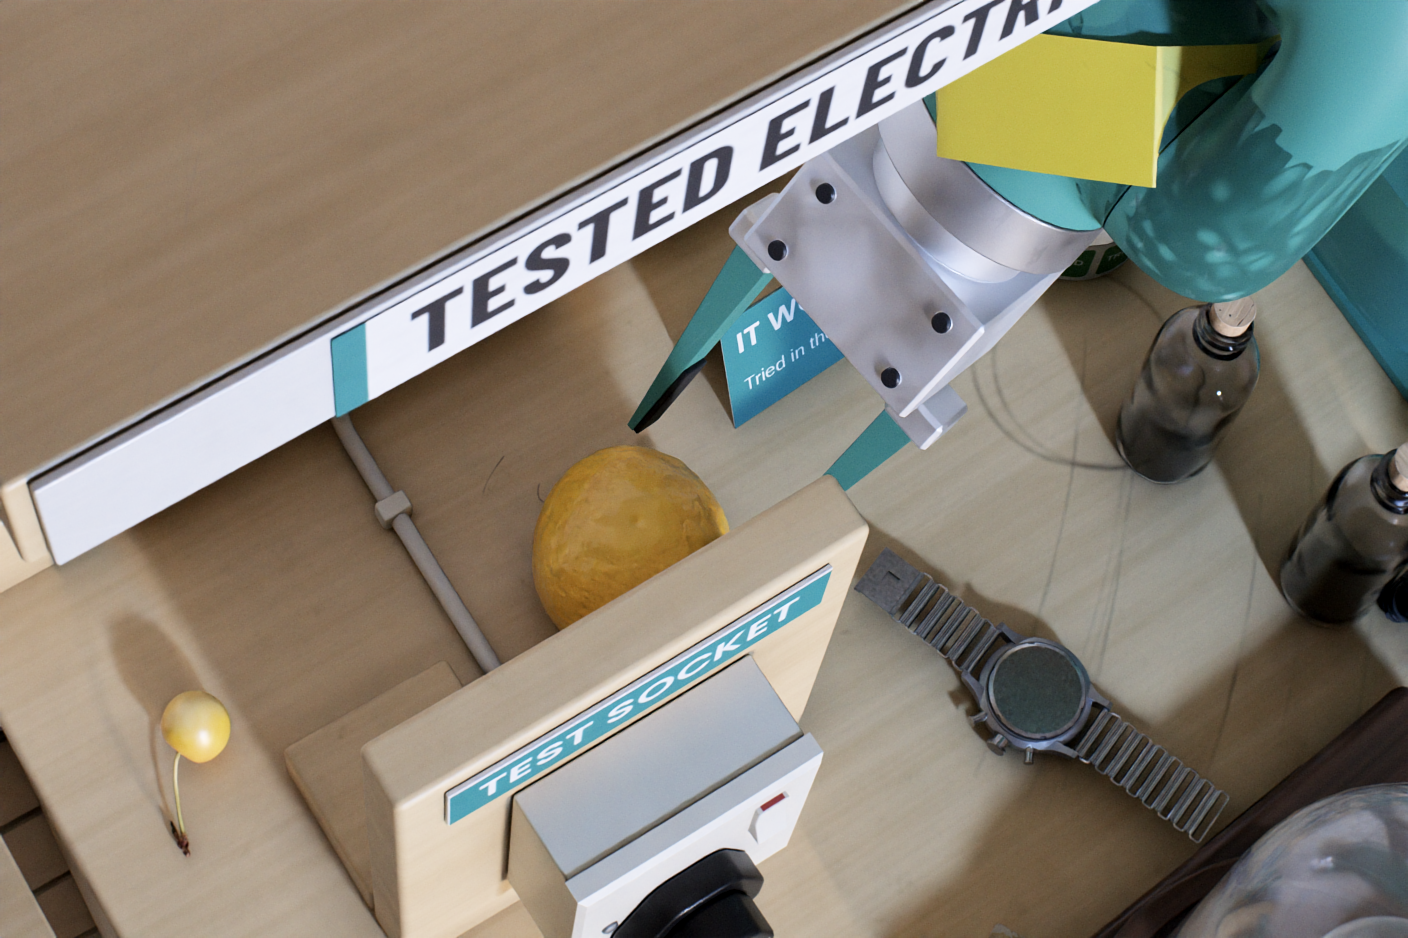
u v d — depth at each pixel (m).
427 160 0.364
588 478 0.878
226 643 0.884
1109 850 0.883
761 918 0.776
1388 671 0.928
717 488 0.936
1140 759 0.888
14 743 0.856
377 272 0.354
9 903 0.613
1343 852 0.859
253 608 0.892
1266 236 0.702
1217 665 0.923
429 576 0.899
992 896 0.870
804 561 0.742
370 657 0.888
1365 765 0.876
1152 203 0.716
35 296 0.346
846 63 0.383
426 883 0.763
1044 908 0.869
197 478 0.358
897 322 0.779
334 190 0.360
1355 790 0.871
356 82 0.369
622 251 0.385
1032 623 0.923
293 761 0.845
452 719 0.705
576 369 0.954
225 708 0.859
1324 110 0.666
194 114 0.363
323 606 0.895
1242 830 0.860
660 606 0.729
